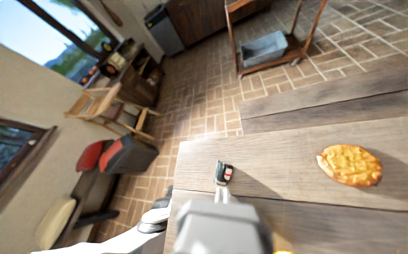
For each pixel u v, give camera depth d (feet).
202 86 5.752
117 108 4.475
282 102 2.104
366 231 0.588
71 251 0.798
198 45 8.347
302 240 0.663
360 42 3.379
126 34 6.927
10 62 3.168
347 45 3.506
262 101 2.294
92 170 3.865
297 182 0.790
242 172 0.969
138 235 1.252
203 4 6.077
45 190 3.374
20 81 3.268
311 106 1.861
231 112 4.211
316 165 0.789
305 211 0.711
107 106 3.346
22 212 2.992
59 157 3.722
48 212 3.084
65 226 3.101
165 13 6.531
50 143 3.596
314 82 3.409
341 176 0.694
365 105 1.569
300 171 0.810
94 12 5.582
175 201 1.103
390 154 0.672
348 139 0.781
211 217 0.393
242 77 4.823
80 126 4.320
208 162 1.147
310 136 0.882
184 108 5.541
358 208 0.634
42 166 3.391
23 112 3.236
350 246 0.587
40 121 3.483
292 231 0.695
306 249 0.642
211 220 0.381
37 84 3.539
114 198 4.724
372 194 0.633
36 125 3.477
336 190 0.697
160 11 6.457
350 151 0.727
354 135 0.777
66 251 0.795
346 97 1.710
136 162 4.148
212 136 4.074
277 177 0.851
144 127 6.286
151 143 5.370
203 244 0.301
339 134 0.814
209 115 4.615
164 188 3.920
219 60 6.201
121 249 1.019
